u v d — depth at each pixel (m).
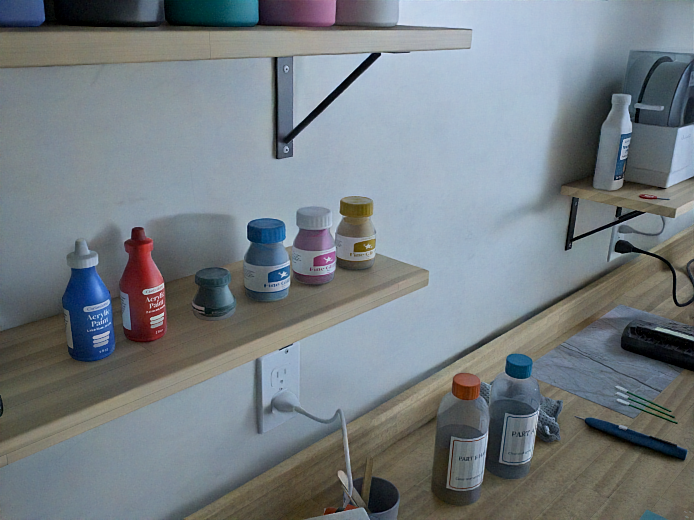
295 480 0.909
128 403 0.520
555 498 0.957
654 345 1.340
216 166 0.733
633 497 0.964
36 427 0.471
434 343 1.150
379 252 0.978
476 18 1.004
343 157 0.873
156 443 0.770
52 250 0.624
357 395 1.028
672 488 0.984
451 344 1.193
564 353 1.362
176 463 0.799
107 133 0.634
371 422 1.005
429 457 1.037
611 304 1.600
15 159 0.580
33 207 0.601
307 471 0.923
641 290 1.686
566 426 1.124
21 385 0.522
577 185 1.341
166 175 0.691
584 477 1.002
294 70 0.778
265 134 0.771
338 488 0.965
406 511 0.925
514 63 1.109
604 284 1.547
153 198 0.687
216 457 0.845
